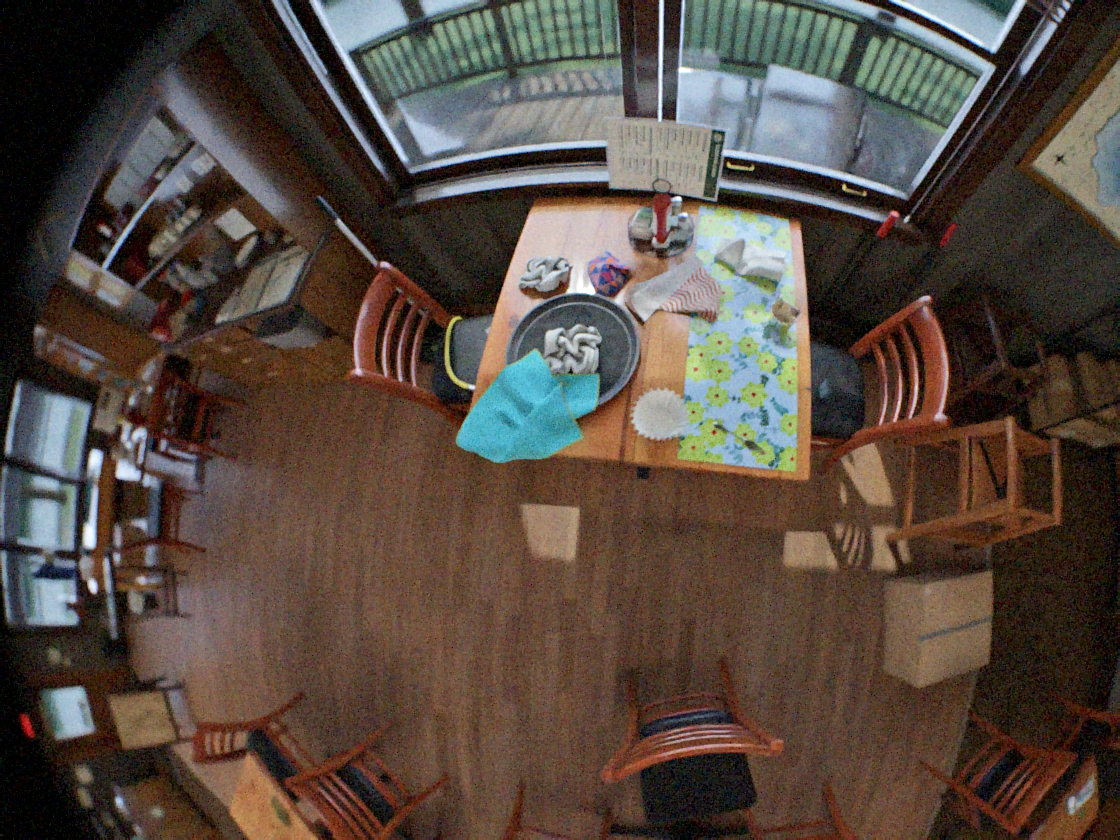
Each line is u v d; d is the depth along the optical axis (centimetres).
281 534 165.0
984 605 132.3
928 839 138.1
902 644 144.4
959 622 131.5
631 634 161.1
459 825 142.7
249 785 73.1
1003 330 127.5
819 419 126.0
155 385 102.1
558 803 147.5
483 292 173.3
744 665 159.1
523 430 93.4
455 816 143.7
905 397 177.7
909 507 154.2
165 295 77.6
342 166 78.4
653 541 167.0
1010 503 96.5
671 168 79.1
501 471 171.0
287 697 149.7
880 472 171.8
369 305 95.6
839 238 120.3
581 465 171.5
